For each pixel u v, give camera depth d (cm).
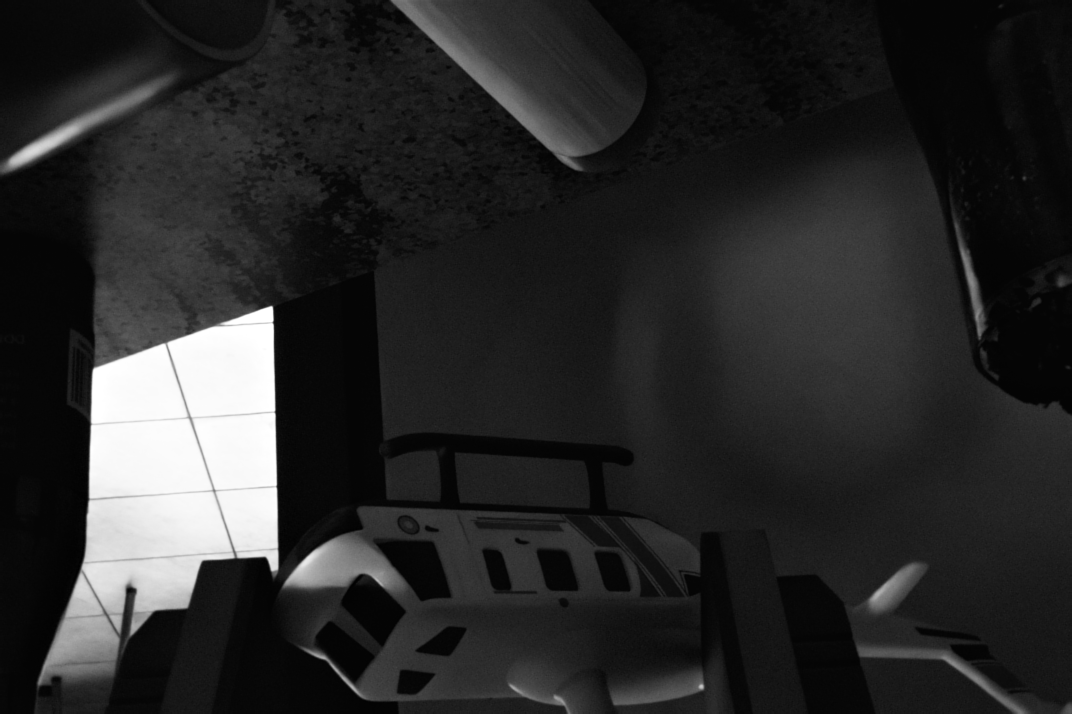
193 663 16.7
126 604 347.5
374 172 62.4
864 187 79.6
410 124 60.0
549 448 19.3
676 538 19.9
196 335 259.5
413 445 18.2
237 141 60.0
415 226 65.9
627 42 57.0
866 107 81.2
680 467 78.4
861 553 72.7
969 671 22.4
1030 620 68.3
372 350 91.2
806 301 78.7
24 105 44.0
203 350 263.9
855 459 74.5
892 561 71.9
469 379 85.9
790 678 16.0
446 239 66.9
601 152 55.1
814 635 17.2
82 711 419.4
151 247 65.6
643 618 18.9
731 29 56.9
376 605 17.4
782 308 79.1
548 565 18.5
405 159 61.9
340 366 90.2
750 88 59.9
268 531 329.5
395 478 85.7
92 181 61.4
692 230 83.1
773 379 77.9
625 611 18.7
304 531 87.1
